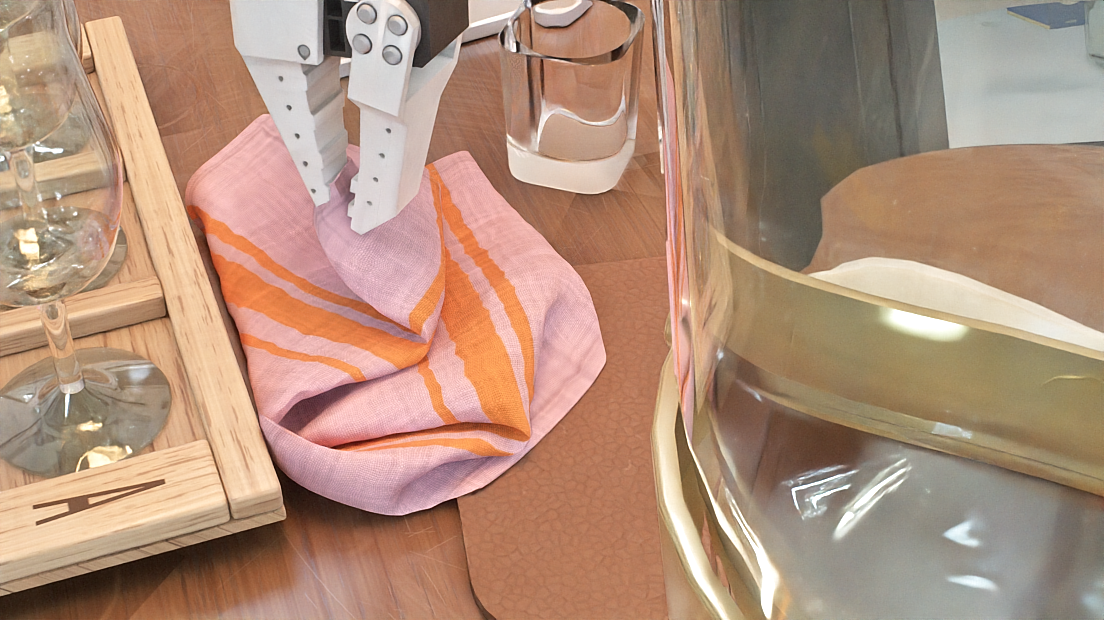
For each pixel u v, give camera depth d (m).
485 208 0.607
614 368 0.542
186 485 0.472
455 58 0.509
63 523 0.460
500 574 0.474
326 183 0.519
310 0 0.473
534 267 0.549
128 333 0.540
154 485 0.472
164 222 0.571
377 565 0.482
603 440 0.516
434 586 0.476
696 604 0.177
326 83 0.511
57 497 0.468
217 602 0.471
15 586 0.457
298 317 0.546
